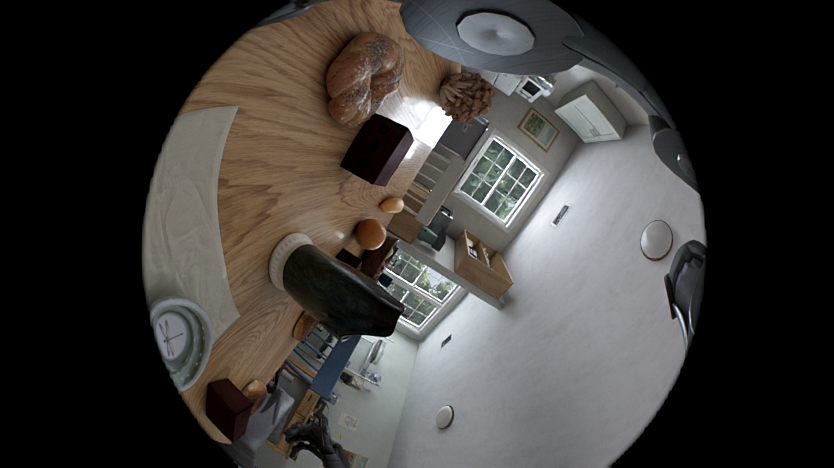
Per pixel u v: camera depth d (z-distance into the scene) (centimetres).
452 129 171.4
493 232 269.9
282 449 71.1
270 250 15.1
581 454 26.3
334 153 16.8
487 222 265.8
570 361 84.2
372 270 58.8
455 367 206.4
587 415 45.8
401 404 245.0
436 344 300.5
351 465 119.3
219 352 9.3
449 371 211.5
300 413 123.4
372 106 13.3
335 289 15.0
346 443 147.8
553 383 84.8
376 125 17.7
